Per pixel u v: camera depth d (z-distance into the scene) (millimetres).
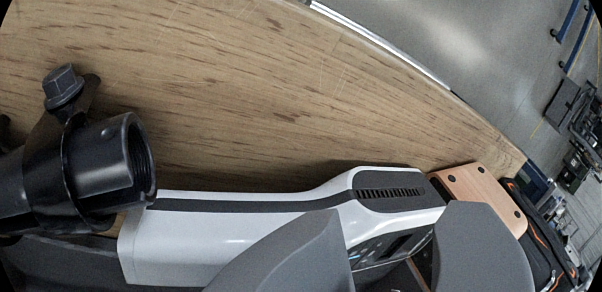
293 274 78
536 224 288
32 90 87
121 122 80
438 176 236
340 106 161
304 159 179
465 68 1506
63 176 64
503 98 1889
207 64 119
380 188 176
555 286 219
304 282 82
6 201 59
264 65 129
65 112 76
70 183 67
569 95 2115
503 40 1464
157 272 108
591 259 4481
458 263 54
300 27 123
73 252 140
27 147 63
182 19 102
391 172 197
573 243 5263
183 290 213
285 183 187
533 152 3157
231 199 137
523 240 285
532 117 2390
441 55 1377
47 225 65
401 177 197
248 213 133
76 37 85
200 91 126
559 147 3996
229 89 131
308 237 88
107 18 88
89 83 93
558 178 6391
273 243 88
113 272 167
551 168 4740
